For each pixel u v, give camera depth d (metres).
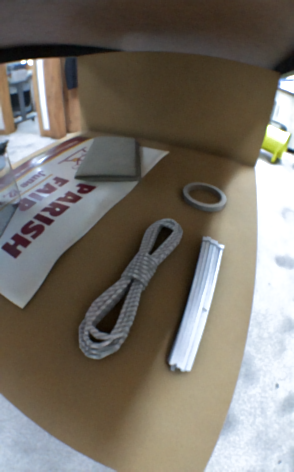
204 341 0.222
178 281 0.285
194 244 0.340
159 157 0.590
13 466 0.240
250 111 0.507
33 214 0.369
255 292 0.786
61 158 0.569
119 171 0.454
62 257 0.302
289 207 1.303
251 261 0.318
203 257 0.296
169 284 0.281
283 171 1.820
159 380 0.187
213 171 0.551
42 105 1.872
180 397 0.173
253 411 0.440
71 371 0.186
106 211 0.387
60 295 0.255
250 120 0.526
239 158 0.625
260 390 0.492
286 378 0.508
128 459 0.119
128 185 0.460
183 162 0.578
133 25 0.319
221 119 0.566
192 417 0.156
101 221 0.368
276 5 0.104
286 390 0.475
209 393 0.175
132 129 0.718
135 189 0.451
